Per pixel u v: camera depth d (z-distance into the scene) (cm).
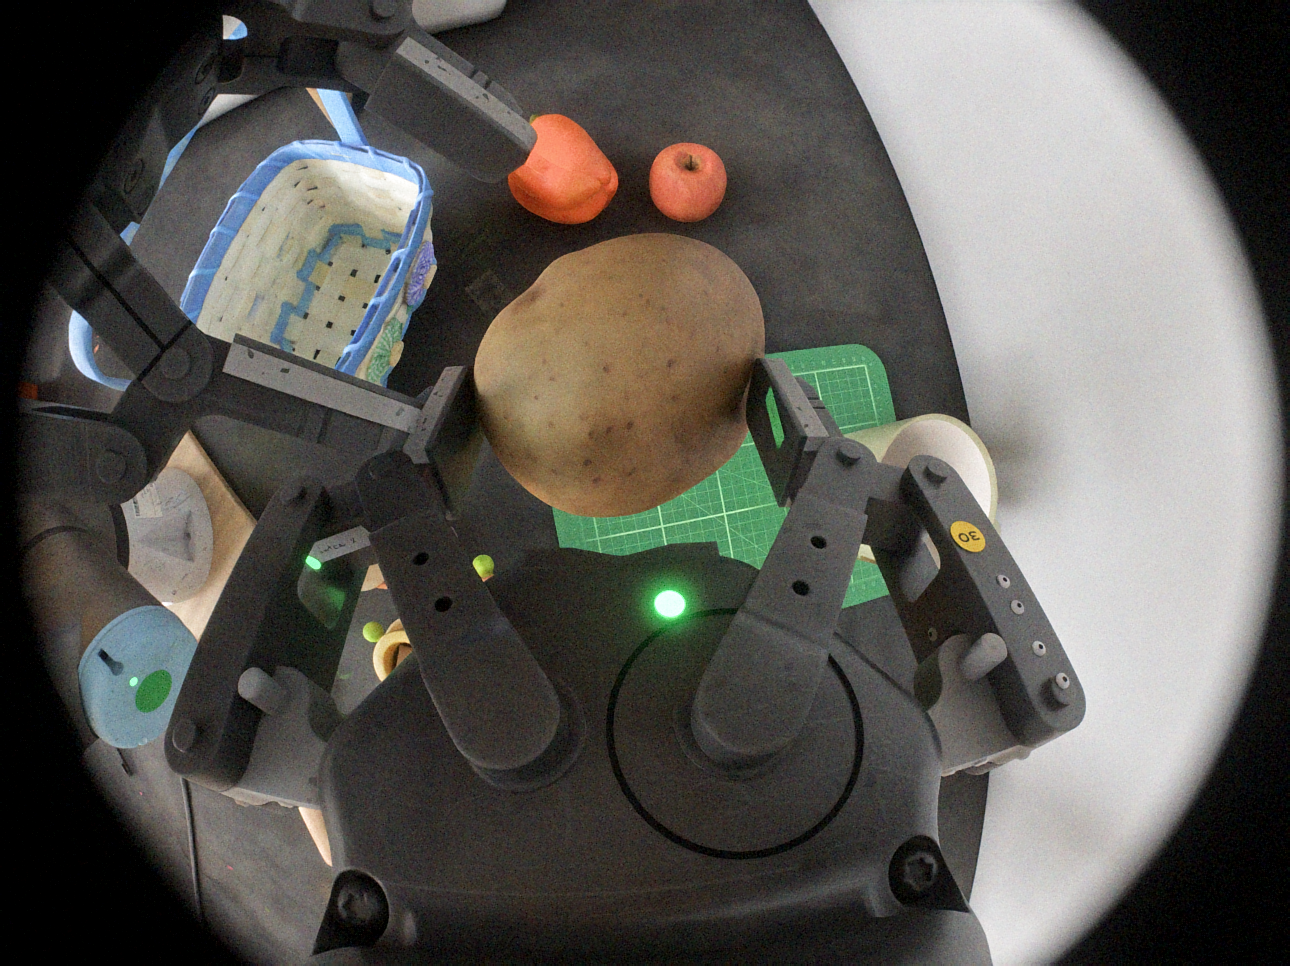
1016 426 31.6
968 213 30.7
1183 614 17.1
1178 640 17.3
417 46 6.1
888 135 36.7
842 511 6.8
